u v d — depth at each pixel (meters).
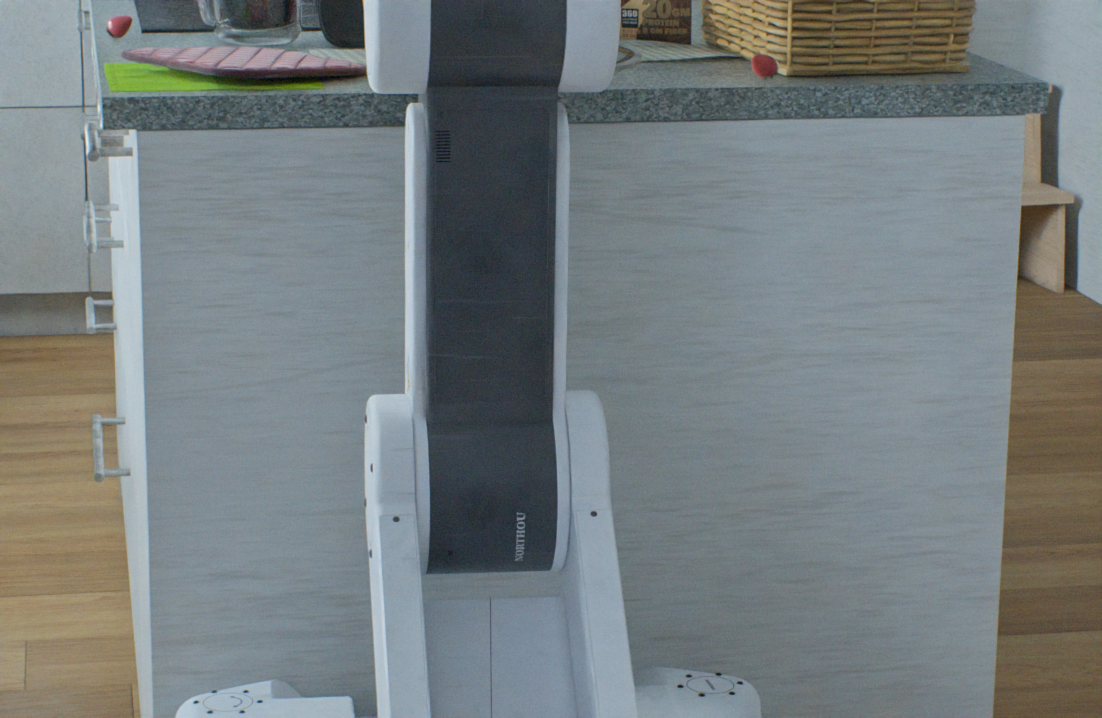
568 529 2.211
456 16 2.073
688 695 2.431
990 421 2.595
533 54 2.098
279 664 2.522
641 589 2.571
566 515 2.204
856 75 2.552
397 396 2.243
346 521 2.500
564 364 2.214
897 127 2.504
